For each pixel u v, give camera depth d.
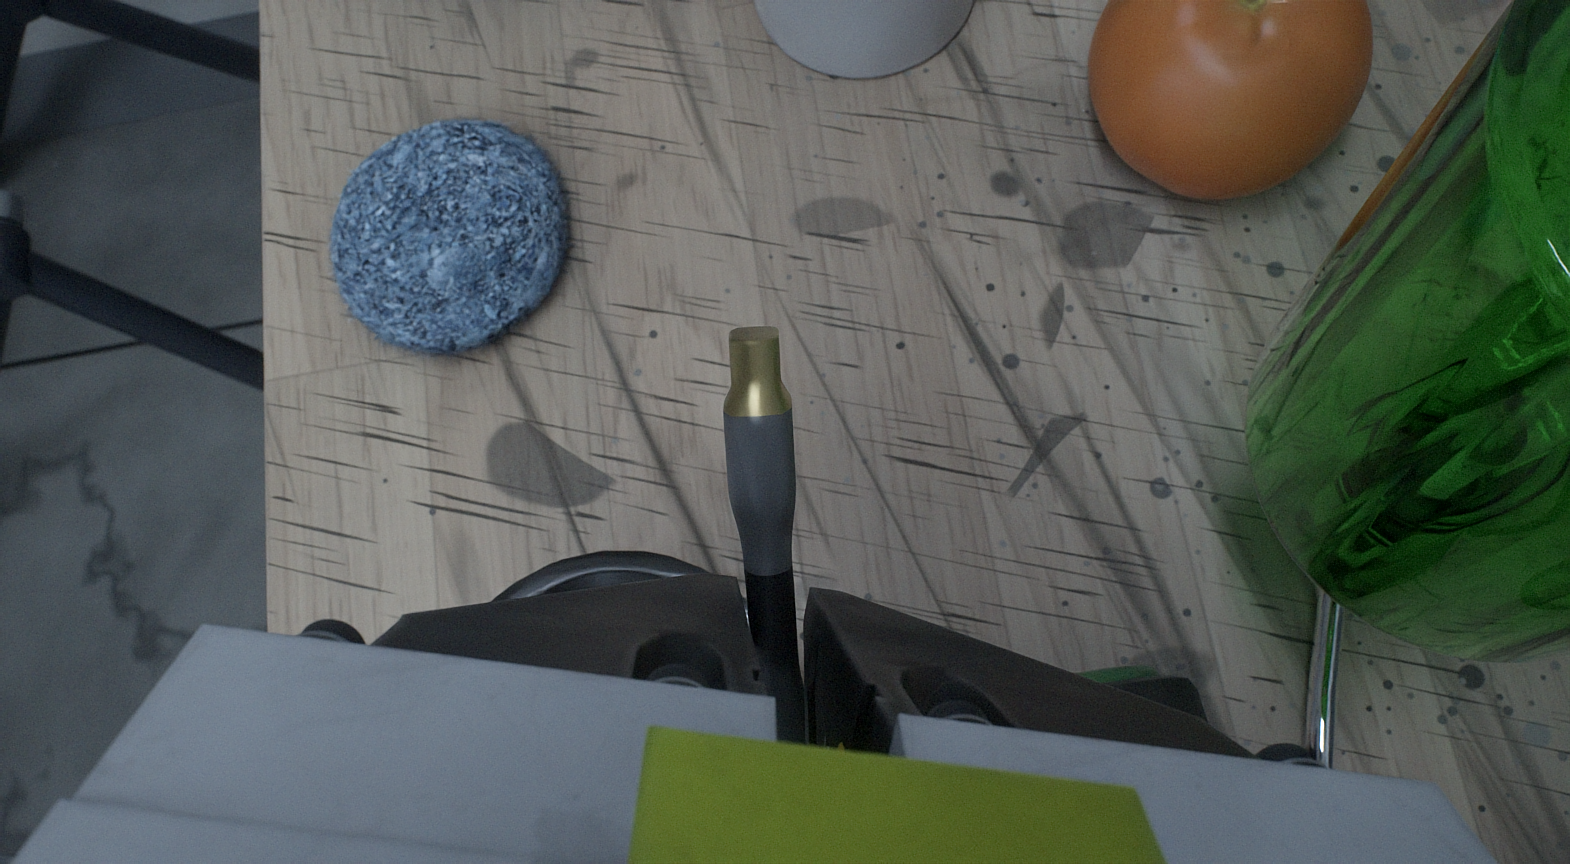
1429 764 0.279
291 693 0.087
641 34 0.359
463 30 0.366
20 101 1.403
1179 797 0.091
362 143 0.357
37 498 1.330
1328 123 0.291
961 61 0.345
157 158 1.445
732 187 0.341
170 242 1.409
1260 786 0.094
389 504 0.323
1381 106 0.328
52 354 1.381
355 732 0.084
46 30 1.304
